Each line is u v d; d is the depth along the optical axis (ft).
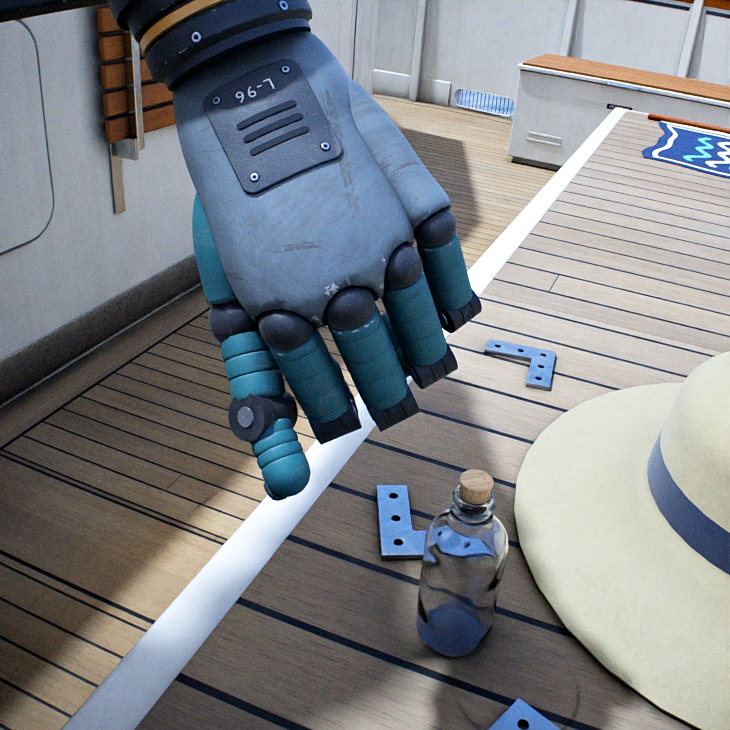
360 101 0.819
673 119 5.432
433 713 1.097
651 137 4.928
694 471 1.364
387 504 1.480
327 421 0.842
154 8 0.732
